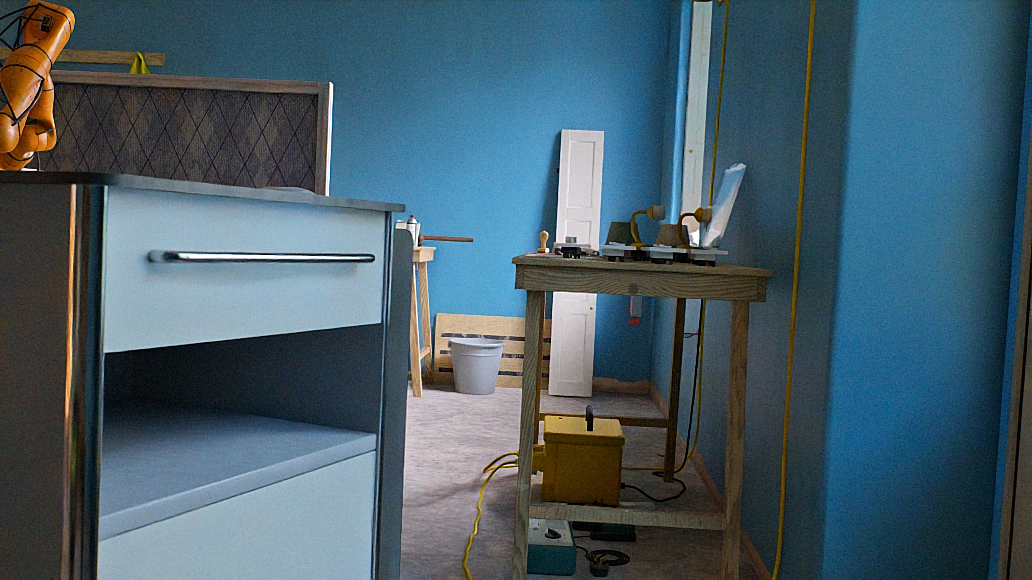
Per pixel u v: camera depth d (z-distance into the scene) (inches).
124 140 132.86
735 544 86.31
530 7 210.92
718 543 107.15
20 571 30.40
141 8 215.02
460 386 201.57
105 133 132.90
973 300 75.49
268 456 38.52
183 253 30.73
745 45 119.00
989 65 74.56
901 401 76.13
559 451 119.13
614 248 88.26
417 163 213.76
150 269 30.75
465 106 212.64
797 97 90.93
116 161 133.04
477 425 168.10
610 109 211.16
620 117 211.14
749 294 86.04
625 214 212.12
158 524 31.80
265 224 35.79
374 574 44.26
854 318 75.99
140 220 30.23
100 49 215.91
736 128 122.30
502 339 213.62
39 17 92.67
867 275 75.78
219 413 46.86
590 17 210.40
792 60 93.72
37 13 92.63
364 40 213.00
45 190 29.50
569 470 119.16
